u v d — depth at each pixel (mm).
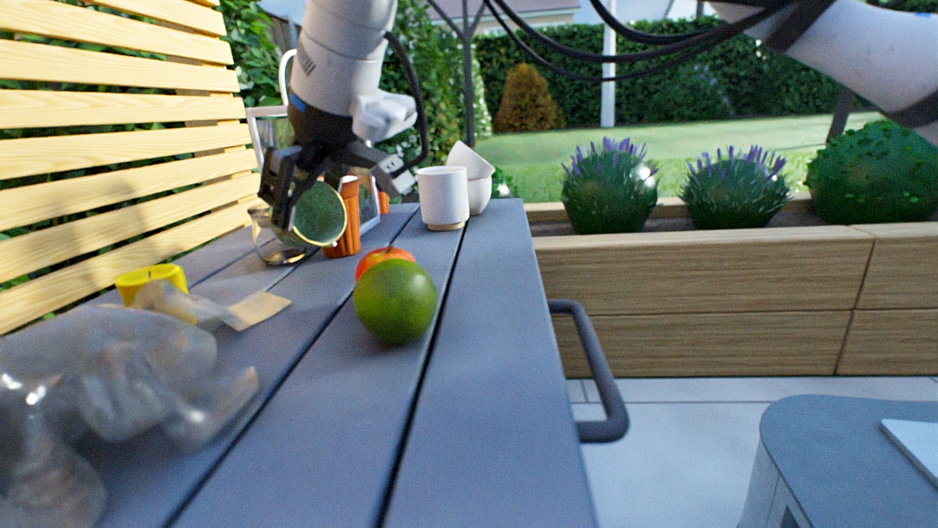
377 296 315
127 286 364
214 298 473
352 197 561
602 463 886
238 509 212
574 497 207
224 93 921
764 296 1036
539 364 314
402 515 203
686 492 809
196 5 817
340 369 324
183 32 835
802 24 320
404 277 322
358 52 339
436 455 237
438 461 233
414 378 309
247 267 568
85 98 592
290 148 382
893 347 1061
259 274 538
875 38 318
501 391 287
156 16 721
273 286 508
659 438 941
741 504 779
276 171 373
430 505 207
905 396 1019
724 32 337
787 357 1093
